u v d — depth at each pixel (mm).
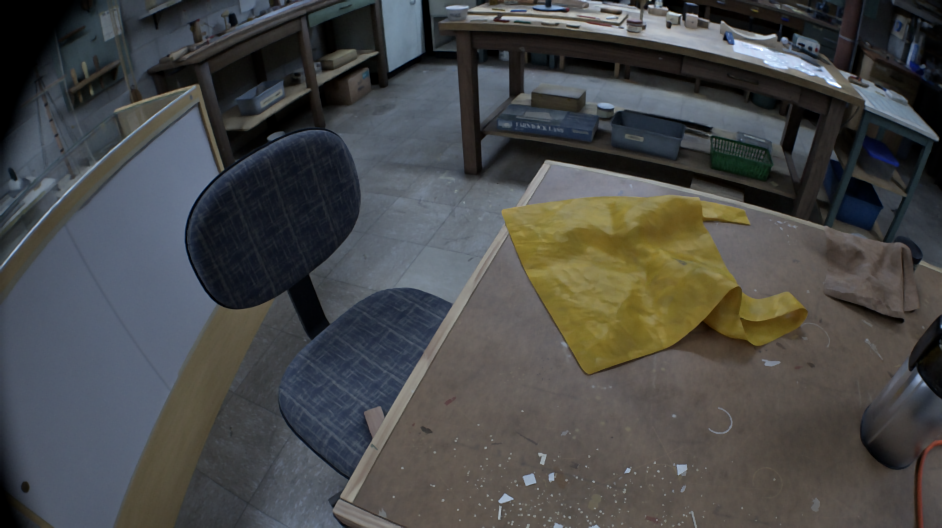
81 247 768
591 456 495
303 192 843
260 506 1171
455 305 651
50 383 674
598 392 553
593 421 525
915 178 1490
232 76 2518
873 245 702
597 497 462
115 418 896
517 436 513
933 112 2933
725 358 584
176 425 1157
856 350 586
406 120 2908
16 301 571
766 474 467
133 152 900
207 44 1843
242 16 2369
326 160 857
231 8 2249
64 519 654
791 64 1583
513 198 2215
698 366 576
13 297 562
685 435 509
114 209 876
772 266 713
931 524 386
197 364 1276
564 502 459
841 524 412
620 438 509
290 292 973
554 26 1690
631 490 466
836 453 476
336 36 3296
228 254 745
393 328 1019
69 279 736
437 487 470
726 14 3260
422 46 3754
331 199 905
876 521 406
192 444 1230
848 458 469
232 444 1305
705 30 1864
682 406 536
